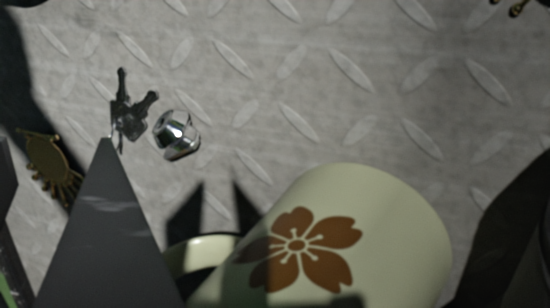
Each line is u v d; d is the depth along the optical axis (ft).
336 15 1.044
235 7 1.165
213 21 1.207
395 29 0.985
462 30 0.913
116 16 1.357
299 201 1.083
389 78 1.021
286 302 0.891
